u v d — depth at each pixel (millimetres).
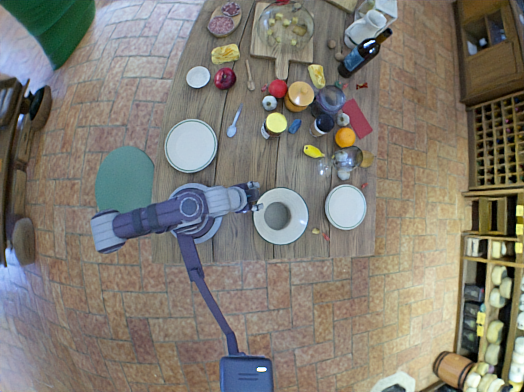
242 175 695
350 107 930
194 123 583
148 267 971
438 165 2395
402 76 2110
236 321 1280
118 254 850
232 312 1269
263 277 1402
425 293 2286
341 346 1729
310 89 739
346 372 1746
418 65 2244
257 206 502
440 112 2431
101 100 695
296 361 1505
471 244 2545
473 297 2457
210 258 632
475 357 2801
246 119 694
